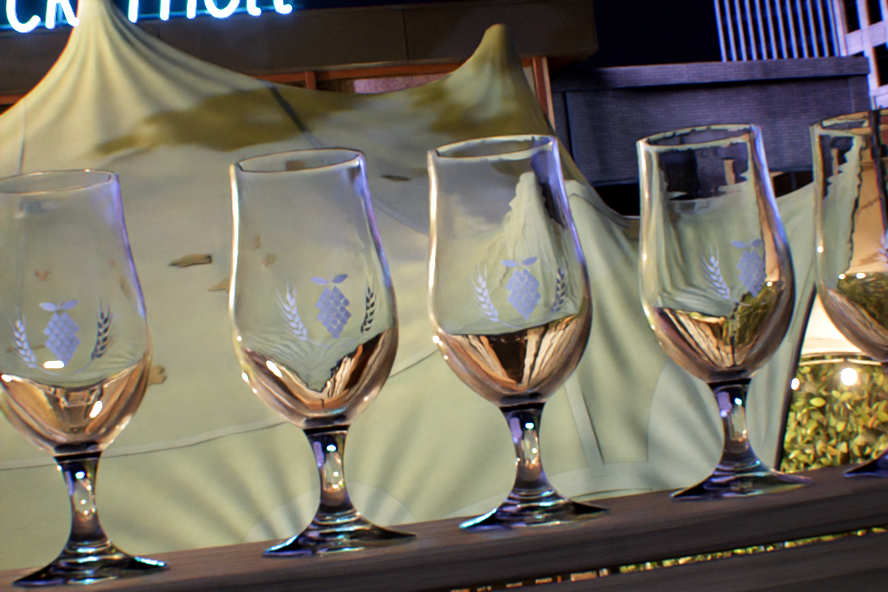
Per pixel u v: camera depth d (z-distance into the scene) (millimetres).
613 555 731
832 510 756
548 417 4059
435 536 775
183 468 4176
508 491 3925
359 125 7603
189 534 3954
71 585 713
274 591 696
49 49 12316
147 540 3944
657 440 3987
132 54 7789
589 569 729
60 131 7172
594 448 3972
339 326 738
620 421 4019
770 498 764
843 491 759
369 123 7667
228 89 7723
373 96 8108
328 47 12804
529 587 699
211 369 4602
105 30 7880
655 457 3960
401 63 13121
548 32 13221
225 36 12629
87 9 7954
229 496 4058
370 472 4040
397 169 6943
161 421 4387
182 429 4335
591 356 4120
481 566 717
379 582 707
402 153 7288
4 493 4123
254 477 4110
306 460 4135
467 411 4114
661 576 708
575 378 4091
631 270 4251
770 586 718
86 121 7245
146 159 6753
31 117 7439
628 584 704
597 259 4264
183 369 4621
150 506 4052
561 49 13233
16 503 4084
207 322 4895
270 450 4191
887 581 731
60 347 710
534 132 8161
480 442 4047
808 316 4071
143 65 7731
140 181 6467
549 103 13515
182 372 4605
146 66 7730
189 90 7598
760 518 748
